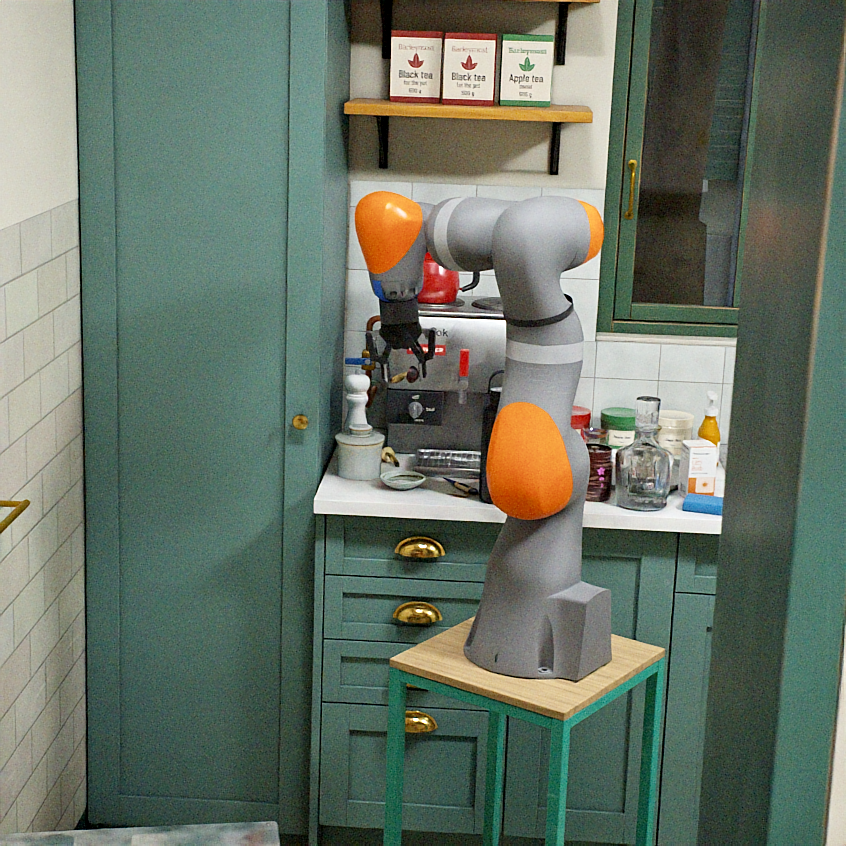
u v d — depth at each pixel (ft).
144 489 11.517
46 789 10.996
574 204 9.141
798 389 2.172
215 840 7.011
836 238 2.072
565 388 9.239
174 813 12.082
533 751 11.497
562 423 9.226
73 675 11.531
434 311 11.676
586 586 9.588
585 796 11.582
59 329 10.712
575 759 11.519
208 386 11.305
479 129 12.360
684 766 11.449
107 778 12.047
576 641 9.438
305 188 10.902
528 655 9.475
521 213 8.982
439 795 11.653
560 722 9.065
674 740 11.407
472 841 11.928
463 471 11.615
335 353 12.195
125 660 11.842
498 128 12.349
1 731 9.905
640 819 10.249
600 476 11.132
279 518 11.505
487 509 10.952
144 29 10.746
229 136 10.878
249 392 11.296
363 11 12.206
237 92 10.805
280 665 11.775
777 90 2.477
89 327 11.230
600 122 12.290
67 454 11.058
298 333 11.146
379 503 10.991
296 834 12.224
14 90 9.546
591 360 12.704
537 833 11.646
